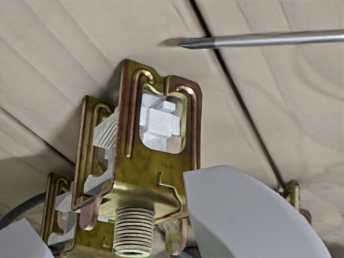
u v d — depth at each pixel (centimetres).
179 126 21.8
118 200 20.3
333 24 18.6
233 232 13.2
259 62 20.9
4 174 34.2
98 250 29.5
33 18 19.4
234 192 14.8
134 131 20.4
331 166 29.6
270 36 17.6
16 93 24.4
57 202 32.2
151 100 22.4
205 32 20.1
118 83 23.0
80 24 19.5
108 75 22.5
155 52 20.7
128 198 20.0
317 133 26.1
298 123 25.2
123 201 20.4
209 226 13.7
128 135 20.2
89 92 23.9
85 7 18.6
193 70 21.7
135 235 20.6
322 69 21.1
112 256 30.0
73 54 21.2
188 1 18.4
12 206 40.5
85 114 23.6
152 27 19.3
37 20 19.5
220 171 16.1
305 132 26.0
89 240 29.3
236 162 29.9
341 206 35.4
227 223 13.6
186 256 45.8
